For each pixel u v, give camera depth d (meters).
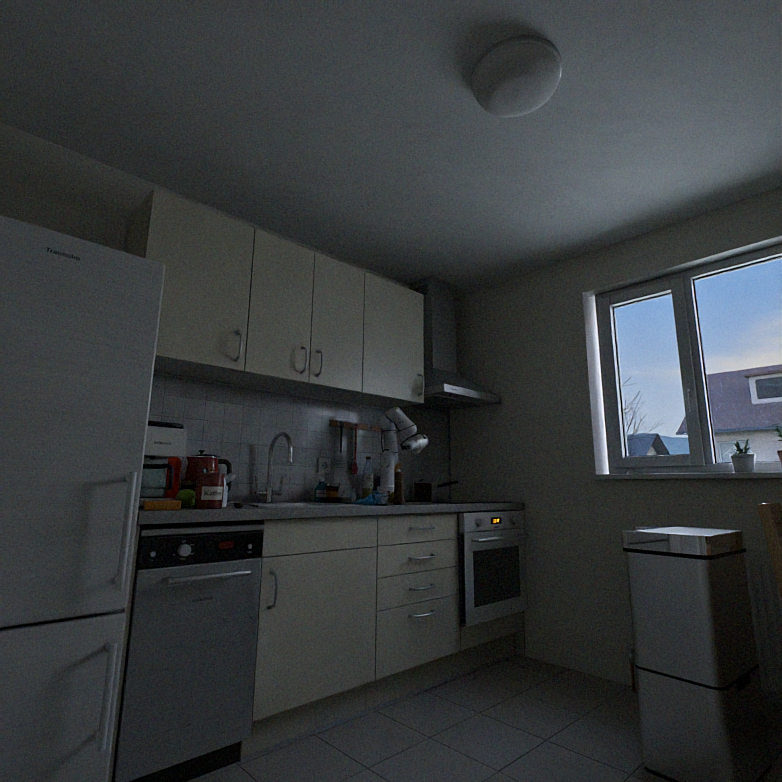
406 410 3.409
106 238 2.243
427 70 1.759
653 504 2.611
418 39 1.637
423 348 3.136
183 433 2.023
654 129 2.036
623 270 2.917
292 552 2.017
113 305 1.591
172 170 2.328
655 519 2.593
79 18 1.575
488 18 1.562
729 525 2.356
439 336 3.400
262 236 2.428
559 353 3.139
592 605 2.761
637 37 1.623
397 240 2.966
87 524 1.457
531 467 3.163
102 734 1.359
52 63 1.744
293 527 2.036
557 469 3.032
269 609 1.911
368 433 3.141
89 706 1.397
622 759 1.861
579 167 2.280
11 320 1.401
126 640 1.569
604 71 1.756
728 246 2.535
